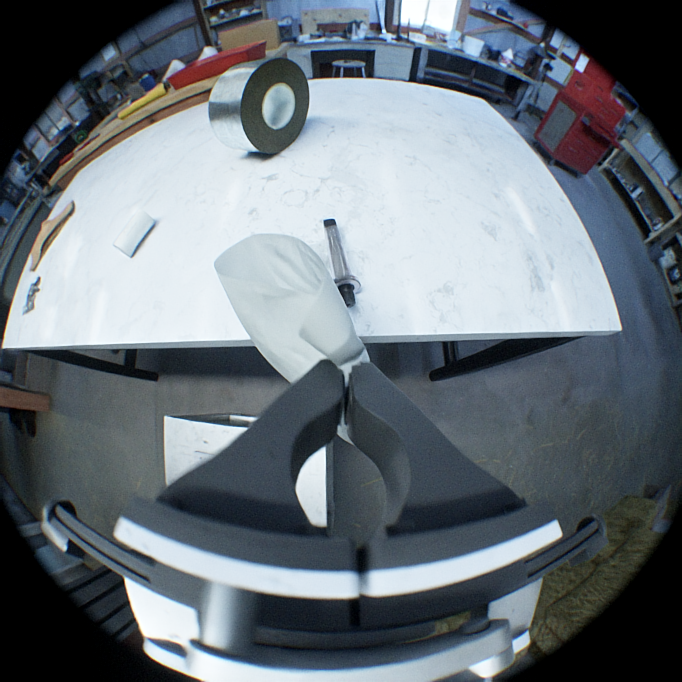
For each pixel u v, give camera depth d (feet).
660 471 2.146
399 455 0.198
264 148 0.781
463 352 3.358
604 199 4.954
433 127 0.969
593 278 0.714
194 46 3.725
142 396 3.188
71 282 0.745
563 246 0.753
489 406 3.136
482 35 3.476
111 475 2.746
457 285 0.688
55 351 1.352
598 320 0.659
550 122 3.909
